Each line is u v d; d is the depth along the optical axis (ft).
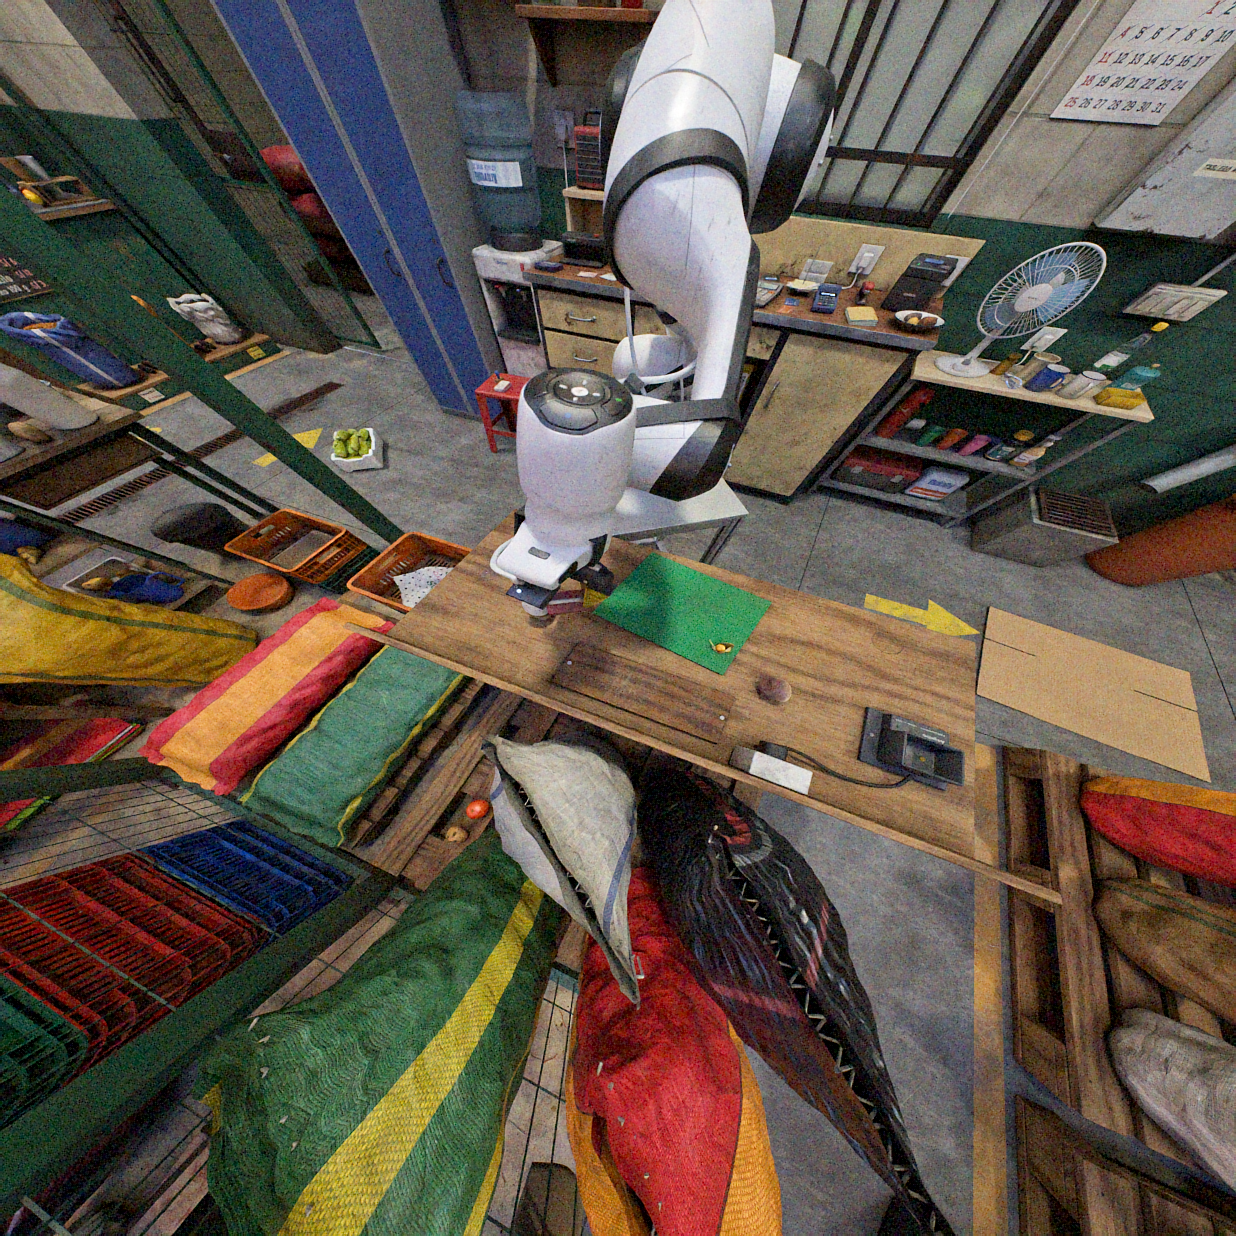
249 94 11.978
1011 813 3.917
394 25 3.227
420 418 7.724
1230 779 4.226
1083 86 2.818
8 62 5.375
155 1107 2.747
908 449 5.286
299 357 9.001
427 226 4.419
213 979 2.288
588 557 1.049
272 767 3.212
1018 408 4.972
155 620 3.679
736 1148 1.325
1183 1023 2.715
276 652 3.800
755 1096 1.562
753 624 2.160
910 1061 2.975
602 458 0.689
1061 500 5.390
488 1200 1.177
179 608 5.078
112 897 2.434
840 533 6.215
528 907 2.097
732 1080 1.510
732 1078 1.518
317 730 3.397
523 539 0.993
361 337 9.672
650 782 3.653
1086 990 2.917
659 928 2.283
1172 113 2.801
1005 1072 2.957
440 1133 1.187
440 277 4.971
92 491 6.278
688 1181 1.188
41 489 3.365
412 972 1.487
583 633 2.113
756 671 2.013
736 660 2.046
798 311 3.871
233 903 2.686
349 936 3.293
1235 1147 2.146
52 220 6.465
